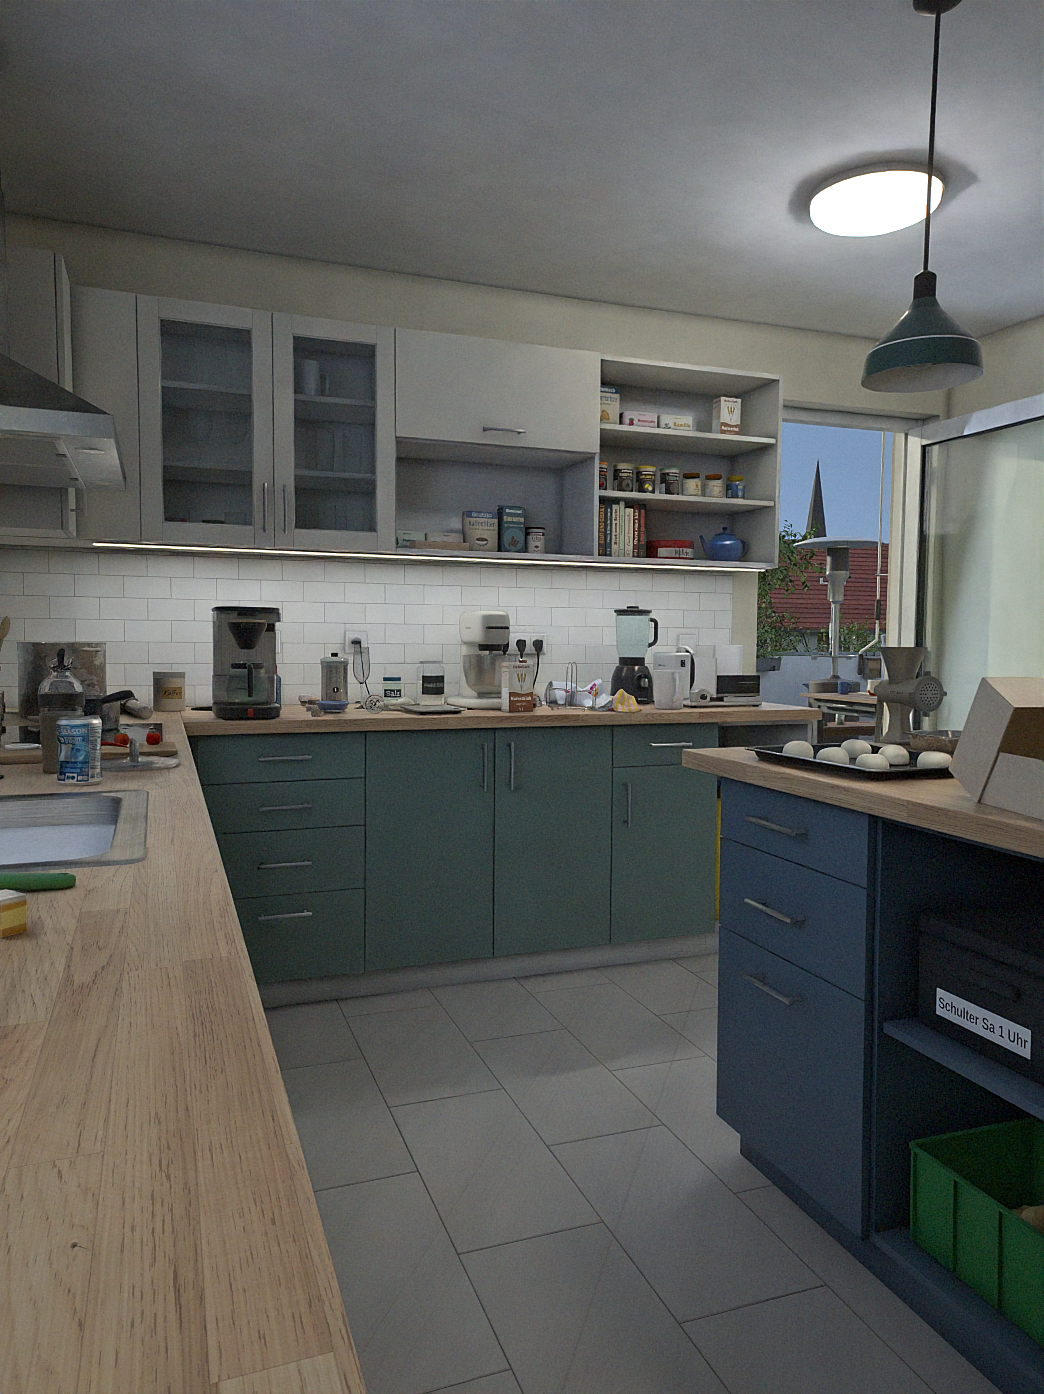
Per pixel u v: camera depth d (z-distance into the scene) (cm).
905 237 328.8
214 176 289.7
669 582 408.2
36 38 226.2
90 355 297.7
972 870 179.6
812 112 252.1
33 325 269.4
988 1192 179.5
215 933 84.4
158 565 338.5
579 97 245.3
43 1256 41.2
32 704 287.0
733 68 233.1
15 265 267.3
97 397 298.9
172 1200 45.0
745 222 316.9
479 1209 201.2
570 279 367.1
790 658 1163.0
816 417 441.8
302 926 303.1
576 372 352.9
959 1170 176.9
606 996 319.0
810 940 187.8
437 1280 179.6
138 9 214.9
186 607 342.4
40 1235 42.6
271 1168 47.6
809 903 187.9
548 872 331.2
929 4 204.2
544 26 217.8
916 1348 165.0
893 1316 172.3
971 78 237.9
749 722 358.3
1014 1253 153.2
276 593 352.7
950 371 215.7
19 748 198.8
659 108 250.1
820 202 292.7
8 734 240.4
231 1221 43.4
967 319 412.0
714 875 354.2
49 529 273.2
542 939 331.7
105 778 173.5
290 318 317.3
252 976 73.9
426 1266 183.5
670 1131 233.6
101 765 183.0
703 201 301.9
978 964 161.1
